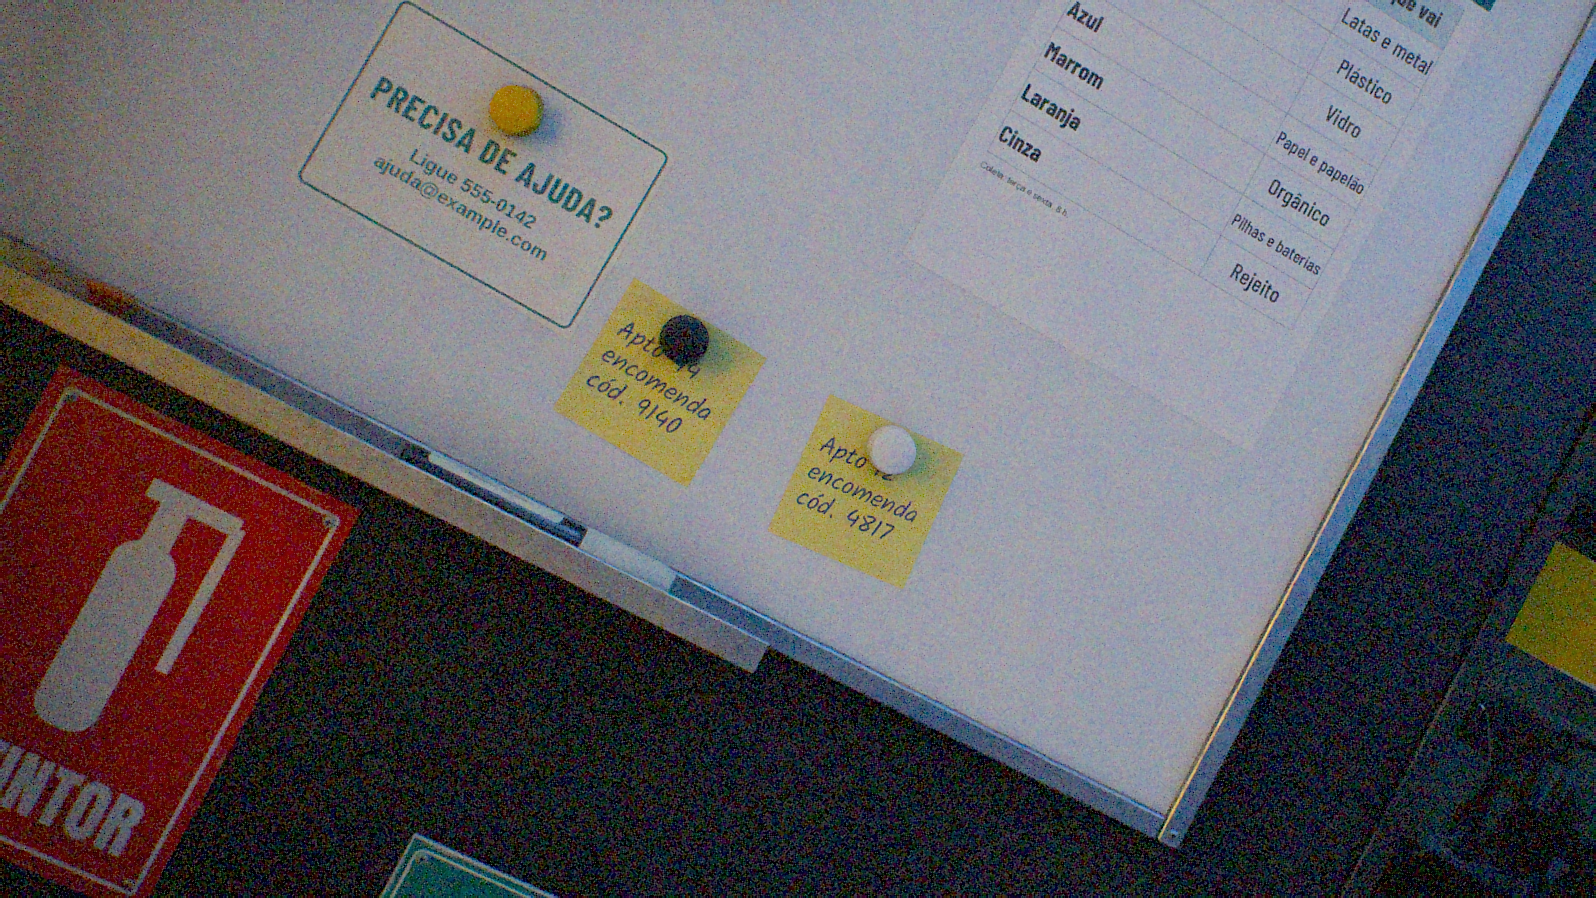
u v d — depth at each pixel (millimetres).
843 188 947
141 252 882
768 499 951
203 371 830
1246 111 988
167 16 878
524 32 911
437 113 905
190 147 884
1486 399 1042
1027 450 976
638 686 957
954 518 971
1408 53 1004
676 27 925
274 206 893
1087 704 992
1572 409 1053
